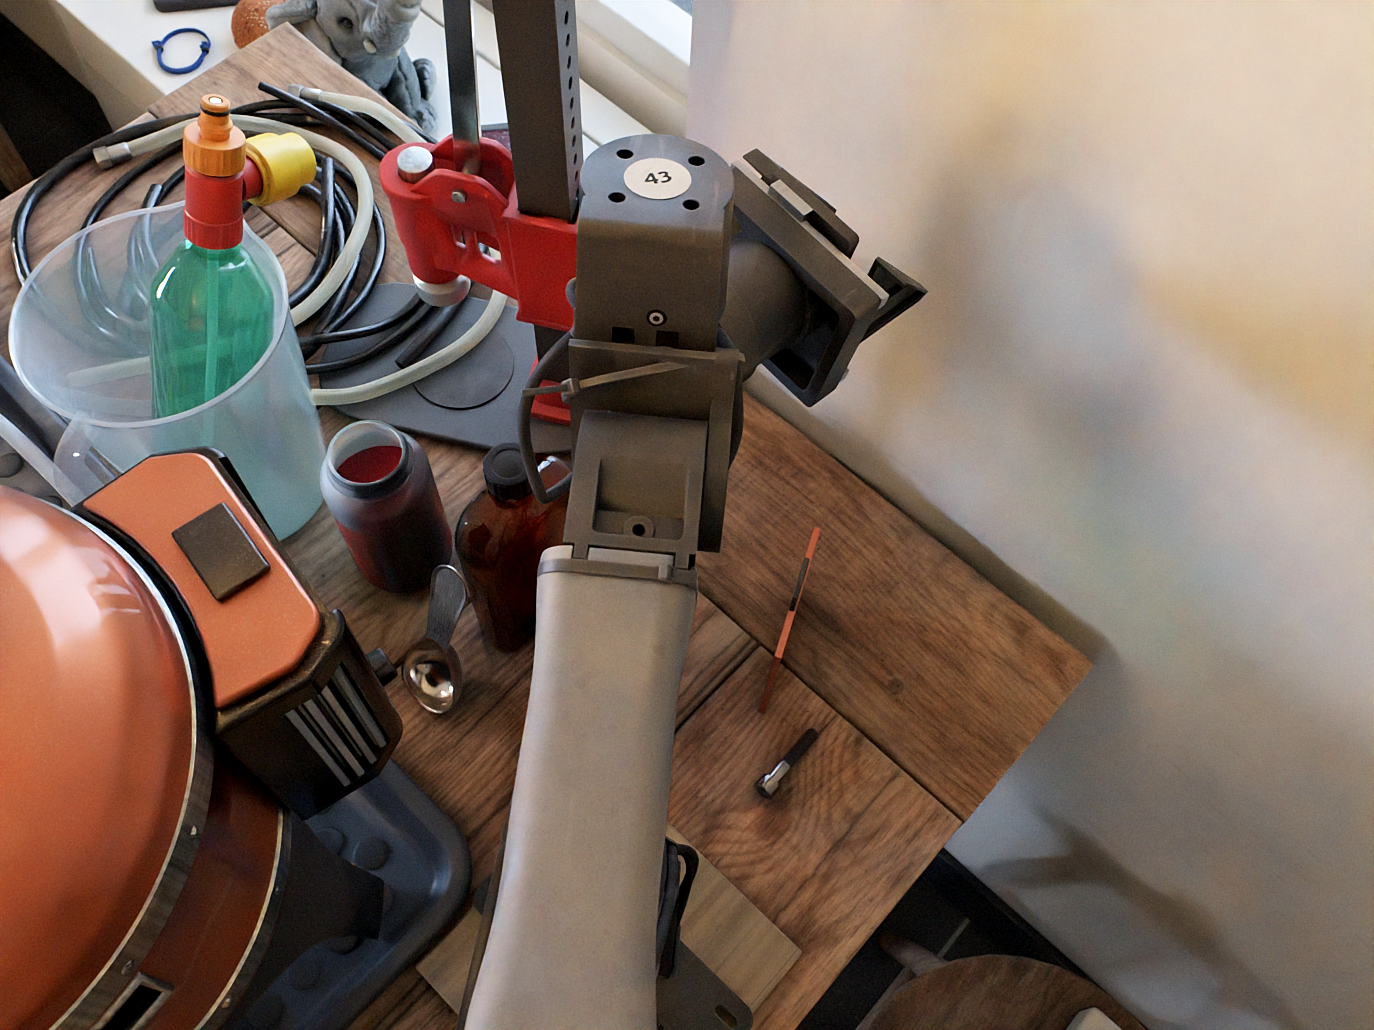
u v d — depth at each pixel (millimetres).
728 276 537
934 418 886
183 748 511
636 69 1543
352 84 1143
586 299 468
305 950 726
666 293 463
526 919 383
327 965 782
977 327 784
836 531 945
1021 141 656
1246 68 536
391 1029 769
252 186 749
